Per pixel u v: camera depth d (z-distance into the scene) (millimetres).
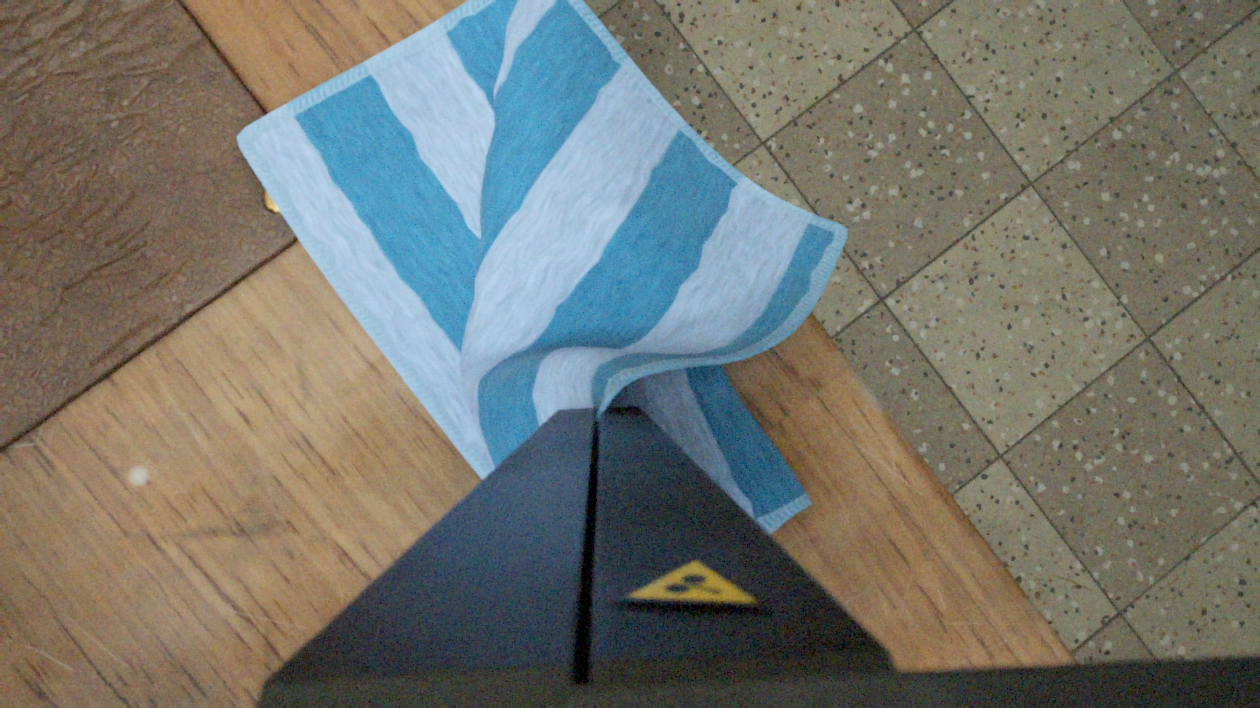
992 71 1100
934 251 1085
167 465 200
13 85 199
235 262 200
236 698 199
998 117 1098
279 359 203
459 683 51
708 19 1077
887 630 210
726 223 209
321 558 202
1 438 195
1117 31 1115
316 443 203
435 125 206
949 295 1084
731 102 1076
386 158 204
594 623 58
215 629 199
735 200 214
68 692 197
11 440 196
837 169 1080
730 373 210
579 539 76
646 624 57
